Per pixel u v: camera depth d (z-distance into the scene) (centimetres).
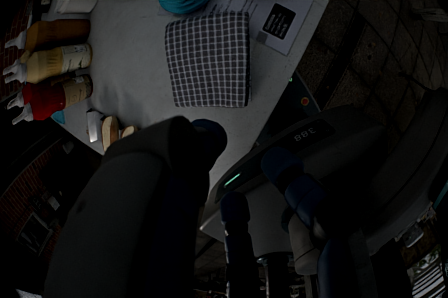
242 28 16.8
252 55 25.0
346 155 11.8
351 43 70.0
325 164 12.5
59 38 10.8
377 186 8.3
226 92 23.5
